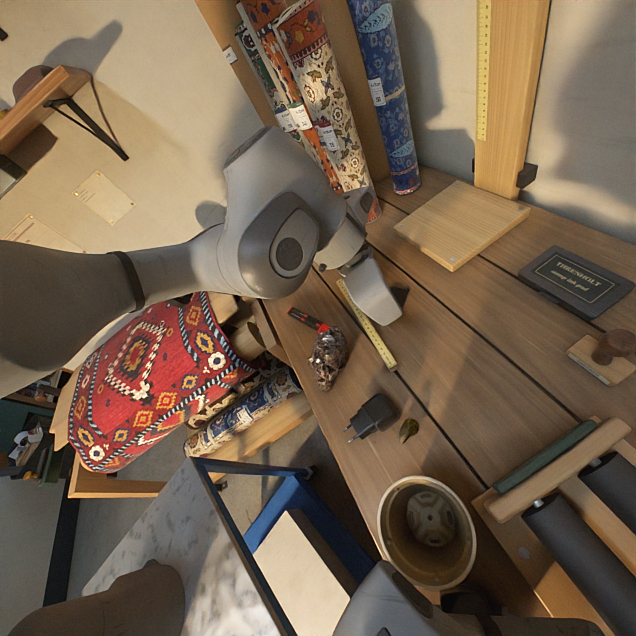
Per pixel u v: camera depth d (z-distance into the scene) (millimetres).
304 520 854
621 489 204
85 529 1565
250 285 251
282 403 1204
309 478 1115
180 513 546
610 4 242
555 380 321
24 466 1362
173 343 784
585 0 255
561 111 345
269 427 1168
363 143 638
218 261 269
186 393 766
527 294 391
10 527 1351
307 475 1085
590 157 349
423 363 408
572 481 258
